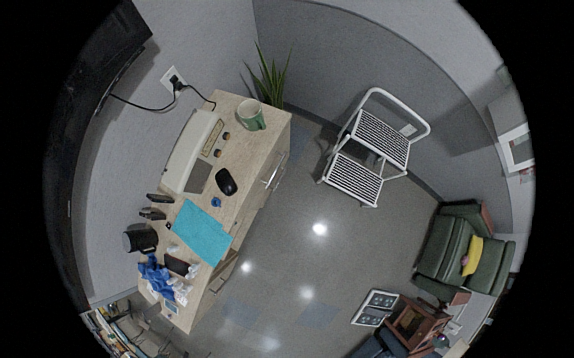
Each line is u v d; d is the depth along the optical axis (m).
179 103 0.430
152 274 0.390
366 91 0.638
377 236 1.049
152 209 0.486
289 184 1.108
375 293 0.924
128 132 0.272
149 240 0.409
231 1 0.258
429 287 0.680
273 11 0.373
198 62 0.387
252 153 0.518
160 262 0.452
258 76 0.825
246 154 0.517
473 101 0.214
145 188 0.432
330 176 0.893
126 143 0.280
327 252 1.037
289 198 1.093
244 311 0.954
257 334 0.911
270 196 1.095
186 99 0.451
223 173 0.479
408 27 0.201
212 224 0.478
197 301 0.432
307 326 0.931
